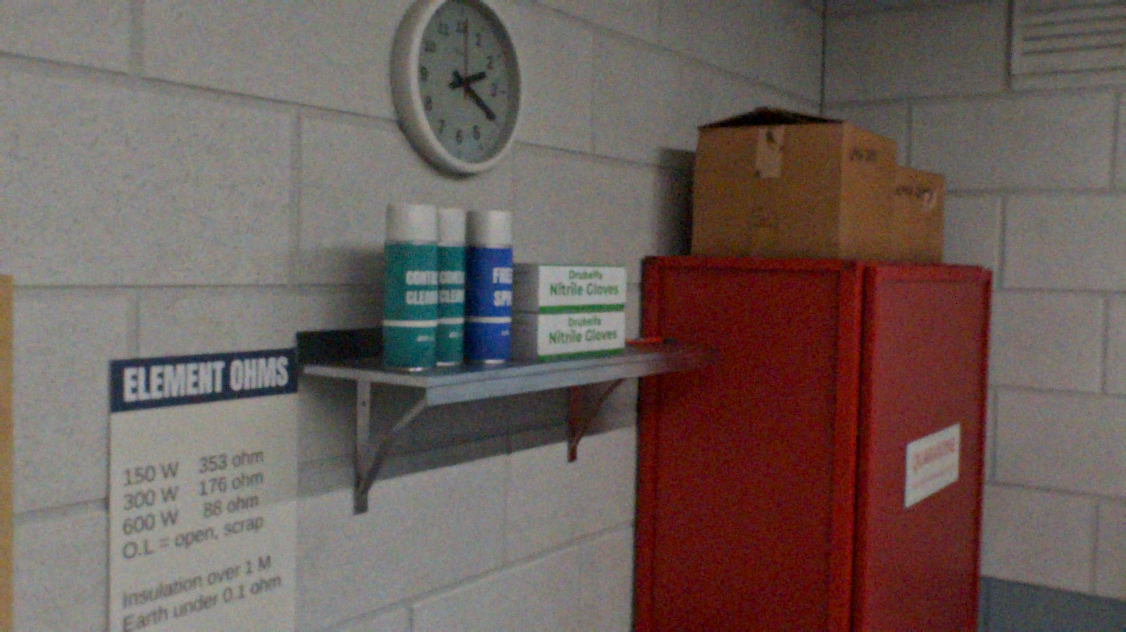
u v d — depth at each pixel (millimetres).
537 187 1797
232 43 1284
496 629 1760
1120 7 2398
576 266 1541
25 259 1091
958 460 2381
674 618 2067
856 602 1892
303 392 1400
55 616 1135
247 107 1309
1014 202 2536
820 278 1891
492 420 1727
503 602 1772
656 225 2127
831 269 1868
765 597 1963
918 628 2189
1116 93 2416
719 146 2018
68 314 1131
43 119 1100
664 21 2114
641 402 2082
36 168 1096
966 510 2457
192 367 1254
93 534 1166
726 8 2327
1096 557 2457
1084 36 2442
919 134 2652
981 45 2567
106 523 1178
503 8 1702
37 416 1109
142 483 1207
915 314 2076
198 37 1245
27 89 1085
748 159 1989
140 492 1206
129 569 1199
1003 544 2568
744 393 1976
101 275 1160
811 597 1915
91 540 1164
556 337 1510
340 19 1423
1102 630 2454
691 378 2035
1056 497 2501
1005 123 2542
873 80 2711
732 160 2005
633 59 2026
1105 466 2443
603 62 1943
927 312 2140
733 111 2378
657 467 2080
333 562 1457
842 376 1862
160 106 1209
